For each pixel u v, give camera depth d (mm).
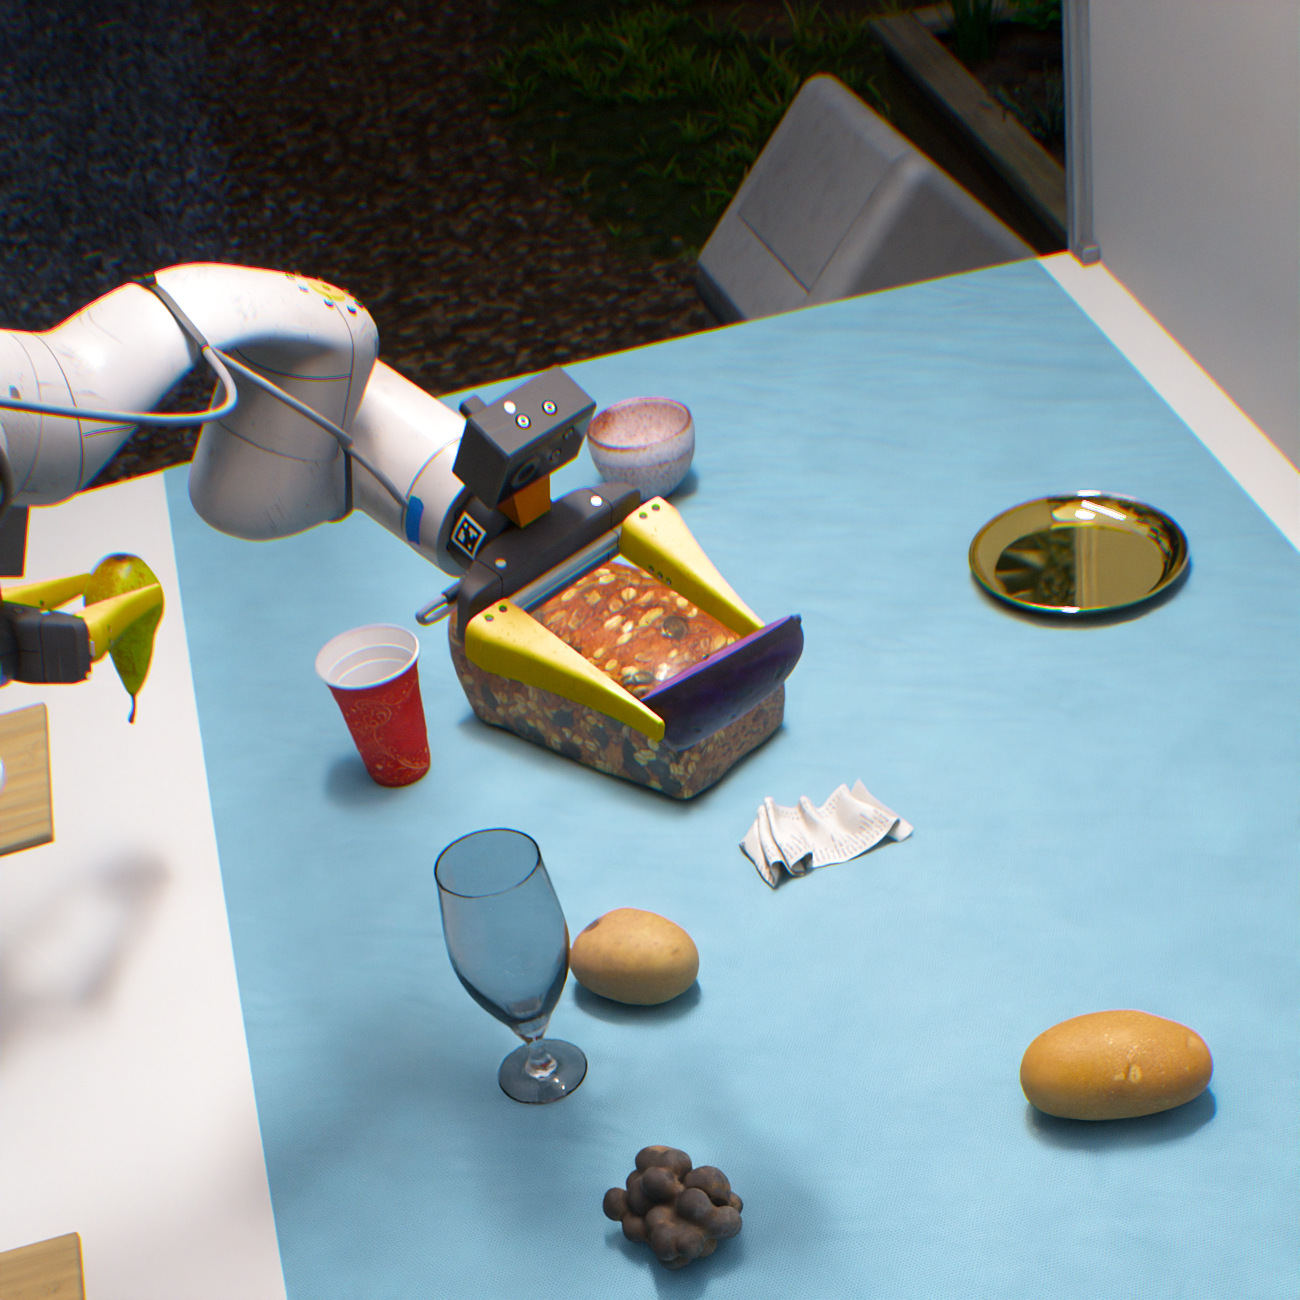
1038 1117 1344
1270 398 1799
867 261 2343
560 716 1607
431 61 5007
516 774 1647
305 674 1779
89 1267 1371
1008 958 1441
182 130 4934
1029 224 2844
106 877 1637
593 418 1859
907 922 1477
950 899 1487
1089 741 1581
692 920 1508
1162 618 1671
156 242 4497
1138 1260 1260
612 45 4878
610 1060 1428
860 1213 1312
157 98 5137
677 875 1542
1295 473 1788
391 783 1654
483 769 1657
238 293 1029
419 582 1849
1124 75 1879
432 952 1524
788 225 2458
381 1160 1396
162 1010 1525
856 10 4857
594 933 1433
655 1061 1421
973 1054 1387
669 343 2082
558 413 1073
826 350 2030
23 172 4914
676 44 4860
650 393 2018
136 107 5107
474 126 4679
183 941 1572
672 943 1418
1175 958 1420
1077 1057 1290
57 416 985
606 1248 1321
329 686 1582
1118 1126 1330
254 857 1625
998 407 1918
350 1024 1486
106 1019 1527
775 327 2075
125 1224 1392
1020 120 2891
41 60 5483
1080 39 1932
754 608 1753
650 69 4720
